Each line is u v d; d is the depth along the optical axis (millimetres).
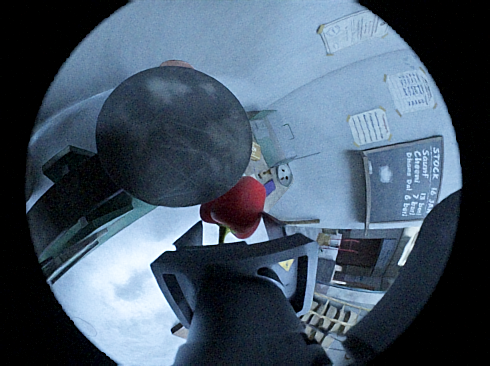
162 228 165
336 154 605
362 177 535
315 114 576
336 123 518
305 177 837
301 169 830
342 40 126
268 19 94
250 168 614
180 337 106
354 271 4204
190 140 79
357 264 4015
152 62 119
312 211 922
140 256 132
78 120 66
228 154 98
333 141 583
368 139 421
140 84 52
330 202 772
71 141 62
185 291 62
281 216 1213
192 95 81
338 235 2874
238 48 179
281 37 154
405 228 1822
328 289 1382
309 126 641
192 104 81
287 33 139
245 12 73
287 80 426
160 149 65
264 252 58
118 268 102
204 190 82
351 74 303
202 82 87
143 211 128
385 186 422
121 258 111
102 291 66
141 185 57
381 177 429
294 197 992
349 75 315
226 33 122
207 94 90
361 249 3678
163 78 64
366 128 403
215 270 53
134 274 117
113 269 95
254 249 64
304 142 719
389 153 347
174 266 51
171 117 70
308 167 784
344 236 4151
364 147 460
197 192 79
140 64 105
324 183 749
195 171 80
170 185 68
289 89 543
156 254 150
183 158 75
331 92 441
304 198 925
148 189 59
